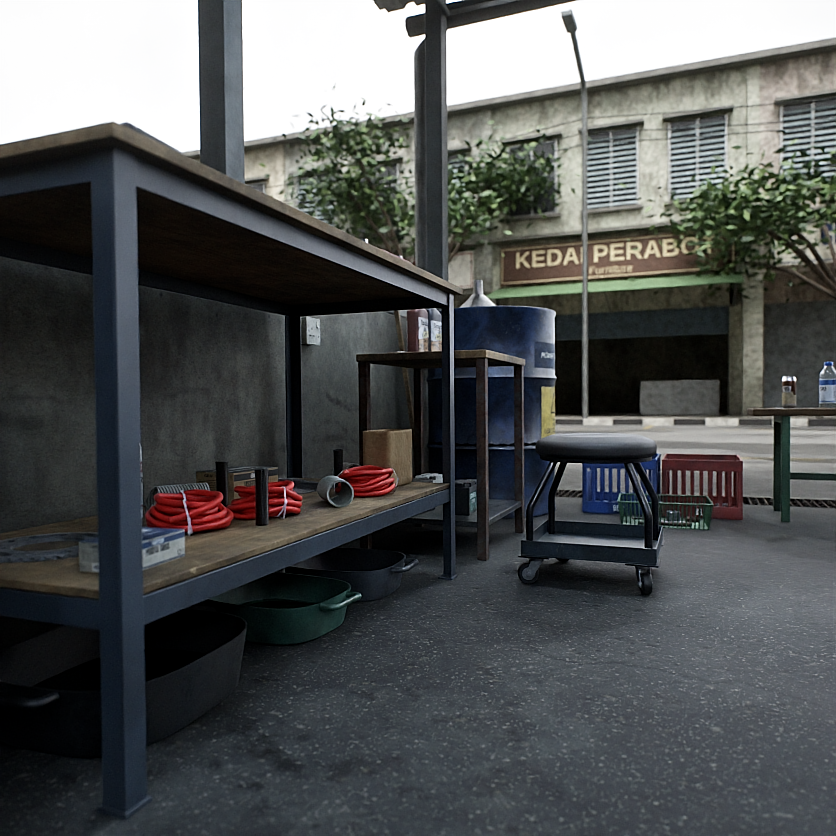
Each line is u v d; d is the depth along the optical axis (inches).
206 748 38.75
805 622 59.85
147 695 38.26
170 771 36.34
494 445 114.49
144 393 63.99
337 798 33.72
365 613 63.48
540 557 71.81
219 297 70.36
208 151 77.71
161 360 66.01
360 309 79.58
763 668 49.64
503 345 114.17
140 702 33.15
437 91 142.11
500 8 158.41
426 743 39.11
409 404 115.32
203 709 42.66
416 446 107.57
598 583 73.29
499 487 114.68
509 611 63.72
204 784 35.07
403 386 120.50
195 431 70.50
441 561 84.11
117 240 31.81
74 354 56.78
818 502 133.69
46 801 33.68
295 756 37.78
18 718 38.32
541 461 117.53
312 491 69.44
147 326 64.33
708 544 92.76
